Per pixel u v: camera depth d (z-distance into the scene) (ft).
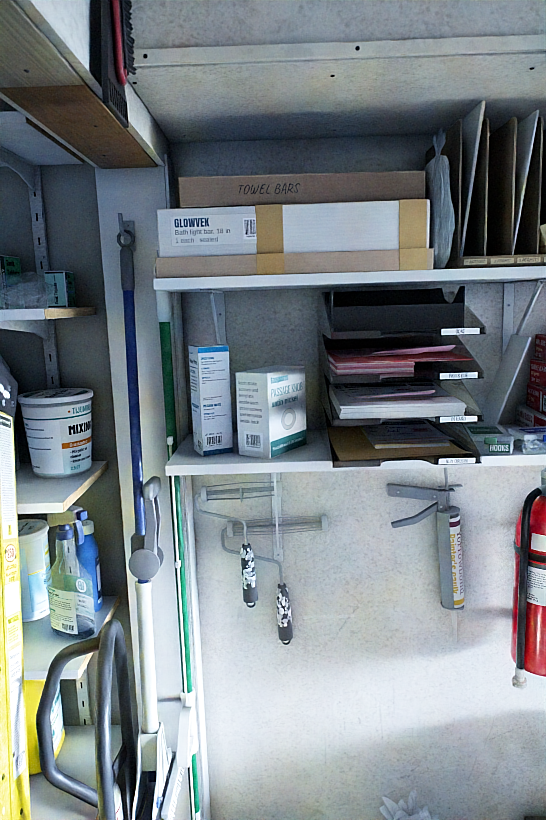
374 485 4.518
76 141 3.249
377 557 4.615
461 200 3.557
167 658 4.503
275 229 3.386
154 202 3.948
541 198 3.692
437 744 4.886
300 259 3.394
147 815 3.998
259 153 4.122
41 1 1.871
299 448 3.903
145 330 4.090
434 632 4.719
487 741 4.879
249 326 4.322
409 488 4.369
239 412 3.734
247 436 3.727
